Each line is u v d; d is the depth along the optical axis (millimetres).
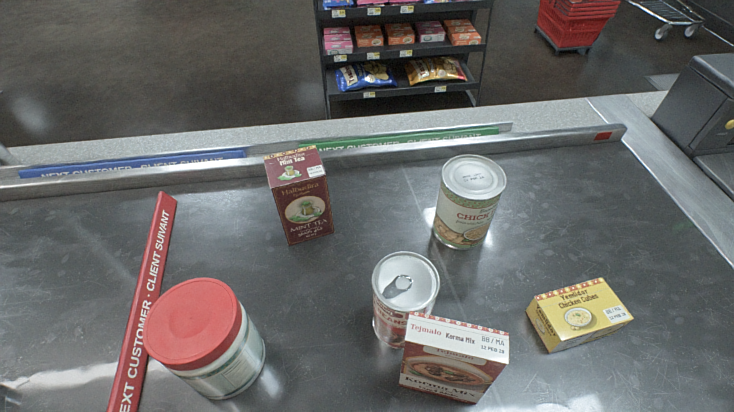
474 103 2242
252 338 417
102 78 2511
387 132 719
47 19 3126
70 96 2373
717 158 700
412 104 2291
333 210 621
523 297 516
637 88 2389
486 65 2589
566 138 708
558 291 476
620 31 2912
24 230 598
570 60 2626
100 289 528
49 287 531
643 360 460
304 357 465
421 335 338
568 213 613
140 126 2165
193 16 3145
